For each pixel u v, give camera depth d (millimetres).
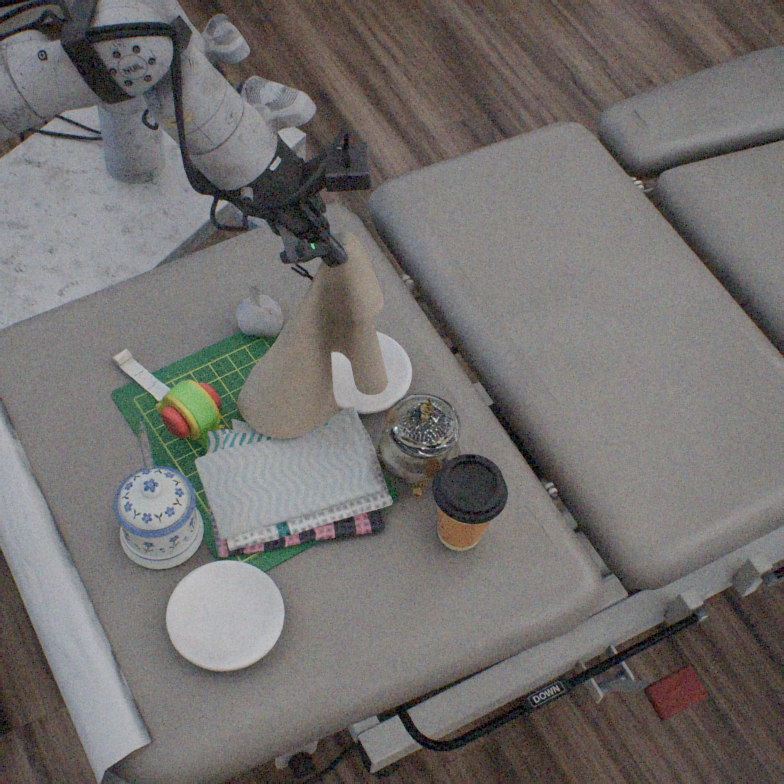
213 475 1368
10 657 1893
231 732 1233
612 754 1892
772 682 1984
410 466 1351
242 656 1257
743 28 2934
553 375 1519
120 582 1310
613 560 1417
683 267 1642
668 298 1606
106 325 1501
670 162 1804
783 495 1457
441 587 1341
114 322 1504
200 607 1295
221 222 1870
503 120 2677
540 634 1347
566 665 1876
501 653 1334
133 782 1225
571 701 1935
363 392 1363
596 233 1660
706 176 1745
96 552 1328
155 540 1269
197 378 1462
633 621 1919
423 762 1858
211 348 1489
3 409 1416
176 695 1246
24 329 1489
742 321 1599
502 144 1751
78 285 1736
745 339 1581
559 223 1663
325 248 1178
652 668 1979
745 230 1691
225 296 1542
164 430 1417
